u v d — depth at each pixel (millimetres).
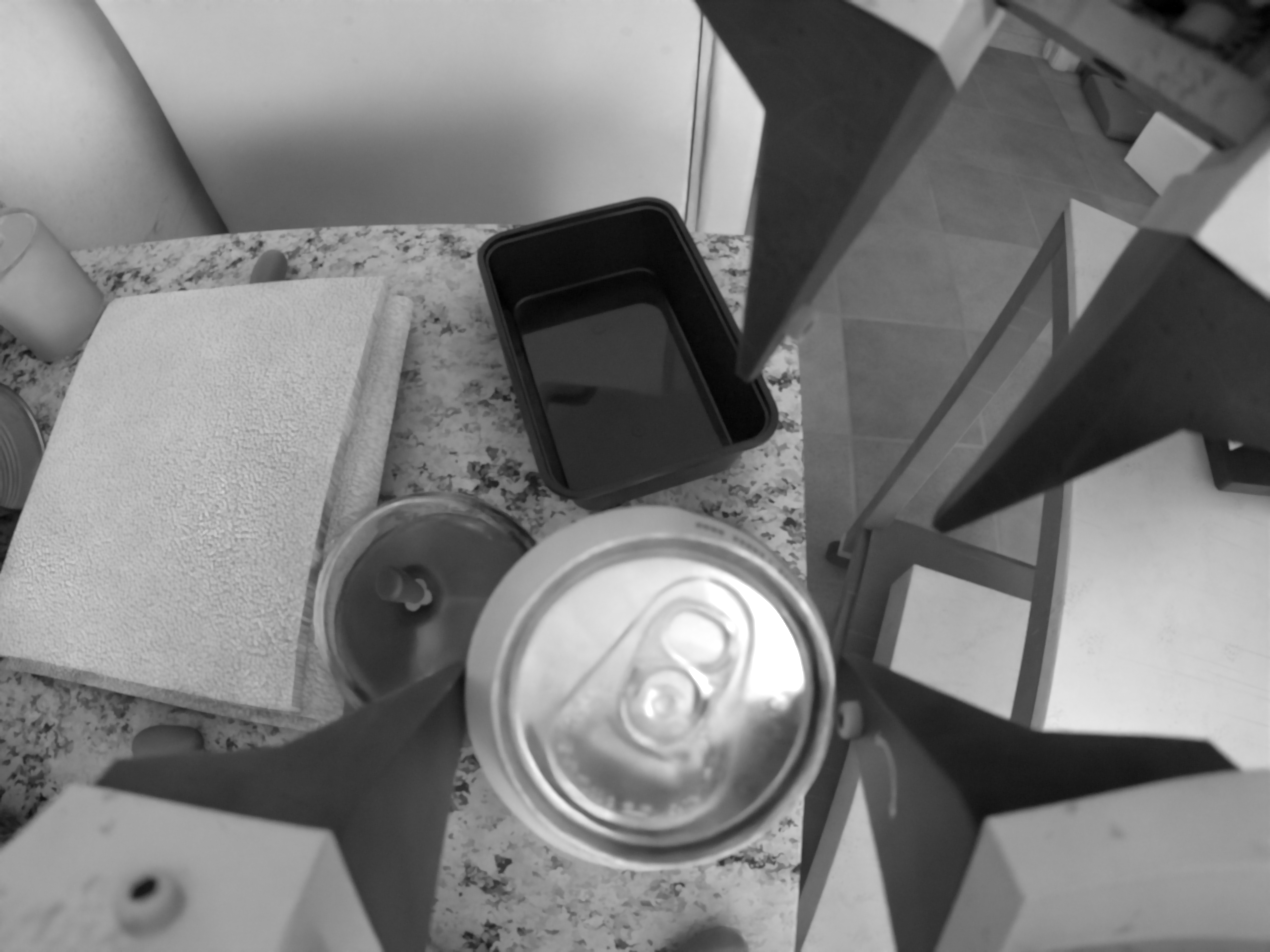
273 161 656
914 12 74
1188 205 77
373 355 389
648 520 125
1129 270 89
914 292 1589
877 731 101
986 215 1711
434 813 99
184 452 353
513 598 119
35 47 465
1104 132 1918
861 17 80
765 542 375
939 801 75
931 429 848
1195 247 69
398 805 85
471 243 464
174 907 51
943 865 71
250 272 461
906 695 101
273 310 393
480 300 443
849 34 81
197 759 78
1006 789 69
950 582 967
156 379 375
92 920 50
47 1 471
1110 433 87
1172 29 72
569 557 119
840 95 86
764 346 116
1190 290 71
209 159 646
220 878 56
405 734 93
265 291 401
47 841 58
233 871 57
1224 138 73
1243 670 350
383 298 404
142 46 508
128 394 370
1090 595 376
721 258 457
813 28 83
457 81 575
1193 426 78
